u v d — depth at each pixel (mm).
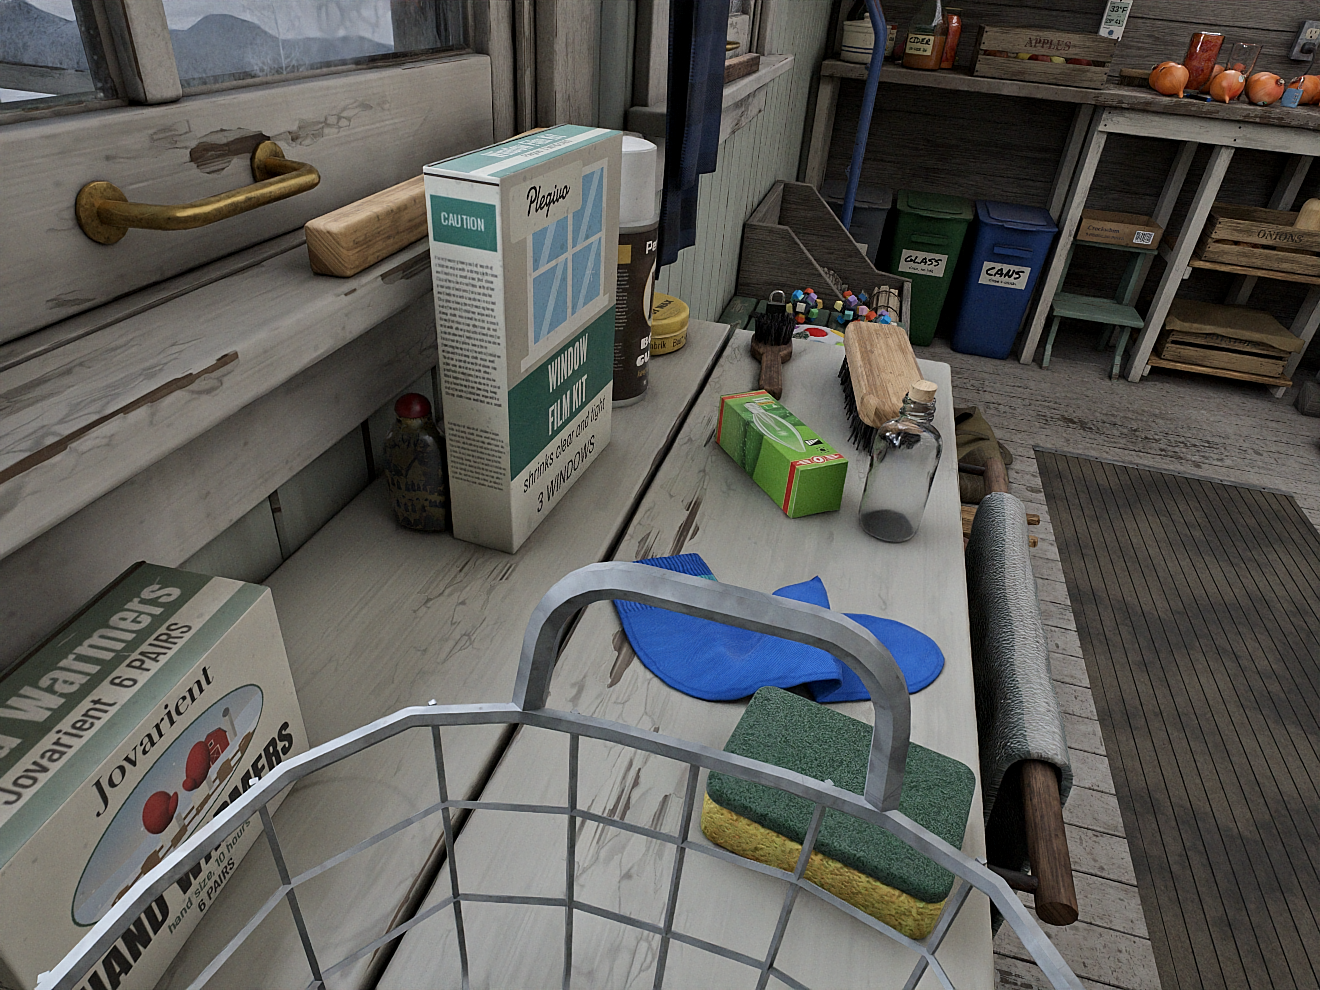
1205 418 2624
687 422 633
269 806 320
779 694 357
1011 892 193
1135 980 1092
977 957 297
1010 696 467
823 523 528
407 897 302
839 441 624
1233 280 2981
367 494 519
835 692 401
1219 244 2560
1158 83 2404
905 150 3048
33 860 211
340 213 383
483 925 295
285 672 316
